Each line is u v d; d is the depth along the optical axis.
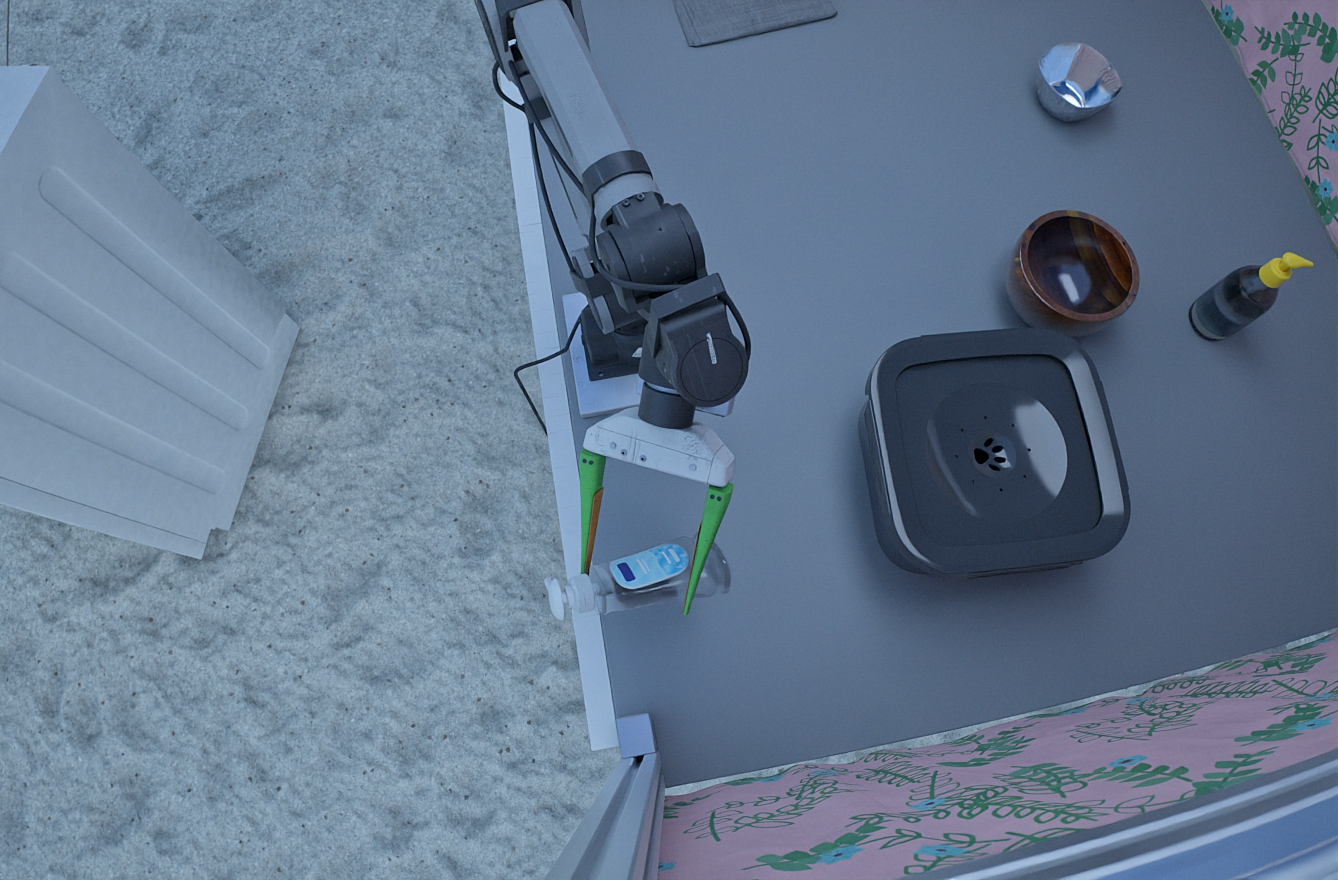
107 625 1.589
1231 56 1.042
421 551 1.636
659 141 0.989
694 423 0.652
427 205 1.881
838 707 0.790
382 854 1.462
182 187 1.911
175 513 1.456
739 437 0.874
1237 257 0.941
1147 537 0.837
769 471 0.862
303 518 1.657
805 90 1.012
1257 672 0.704
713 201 0.962
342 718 1.537
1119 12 1.062
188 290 1.377
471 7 2.070
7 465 1.033
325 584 1.616
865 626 0.813
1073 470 0.754
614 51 1.033
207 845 1.462
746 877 0.409
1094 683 0.793
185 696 1.548
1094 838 0.215
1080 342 0.905
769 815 0.575
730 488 0.648
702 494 0.855
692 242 0.561
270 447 1.704
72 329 1.118
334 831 1.474
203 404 1.489
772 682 0.797
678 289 0.532
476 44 2.029
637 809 0.438
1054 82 1.015
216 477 1.576
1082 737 0.602
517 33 0.604
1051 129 0.996
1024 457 0.769
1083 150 0.986
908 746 1.517
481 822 1.481
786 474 0.861
